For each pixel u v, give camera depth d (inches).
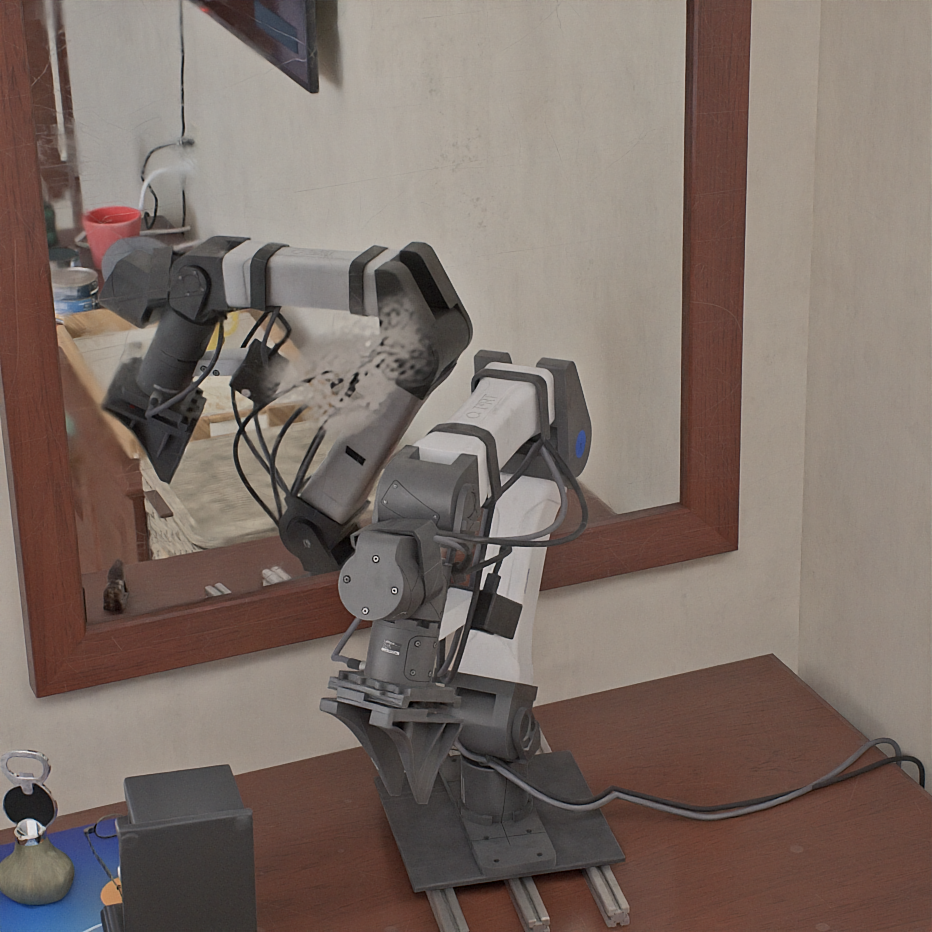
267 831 94.40
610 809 95.12
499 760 90.64
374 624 82.09
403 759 82.23
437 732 82.55
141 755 96.87
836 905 89.07
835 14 94.83
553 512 91.13
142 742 96.67
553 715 101.66
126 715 95.96
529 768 95.98
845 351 98.60
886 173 93.36
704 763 97.98
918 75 90.17
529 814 92.28
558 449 89.71
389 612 78.80
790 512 104.22
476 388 87.57
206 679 96.69
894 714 100.24
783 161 97.69
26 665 93.55
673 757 98.44
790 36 95.72
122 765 96.72
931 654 96.63
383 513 82.04
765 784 96.47
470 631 90.11
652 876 90.96
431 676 82.25
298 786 97.25
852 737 99.51
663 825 94.02
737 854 92.13
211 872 78.84
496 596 83.95
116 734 96.11
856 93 94.39
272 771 98.32
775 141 97.21
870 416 97.67
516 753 90.31
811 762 97.86
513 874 89.56
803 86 96.76
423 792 83.35
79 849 93.49
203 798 80.69
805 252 99.66
